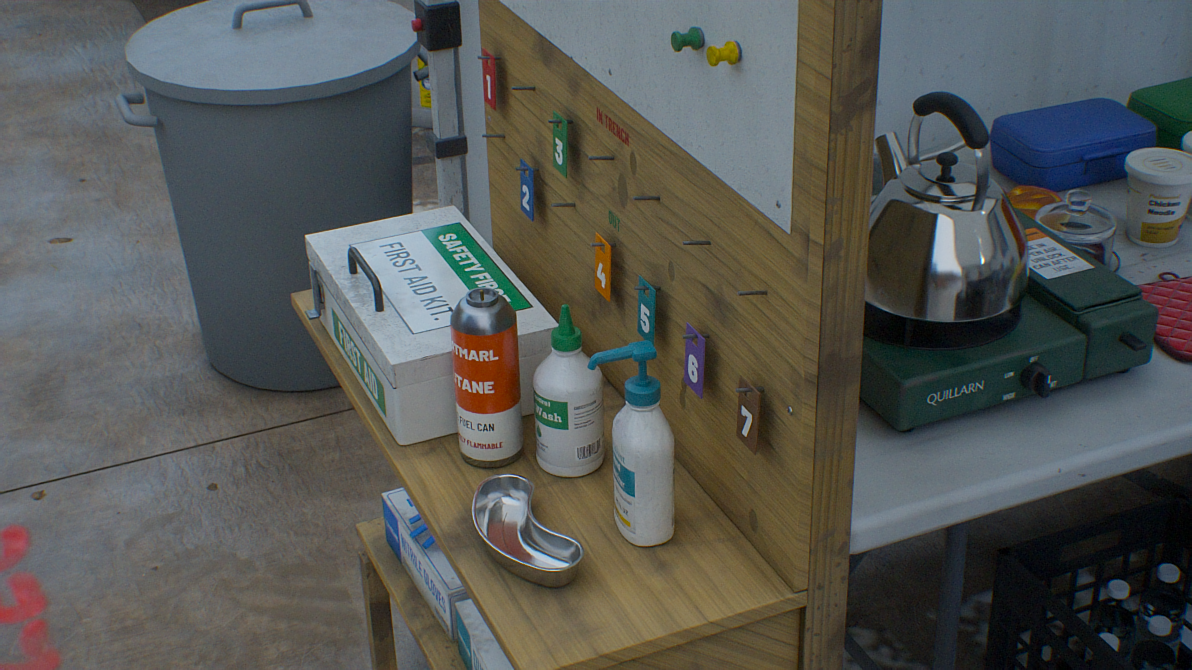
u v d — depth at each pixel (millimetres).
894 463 1834
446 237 2055
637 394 1623
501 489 1752
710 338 1665
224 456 3227
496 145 2146
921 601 2805
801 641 1660
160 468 3197
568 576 1625
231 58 3122
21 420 3355
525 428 1879
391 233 2069
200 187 3208
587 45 1791
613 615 1596
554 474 1794
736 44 1468
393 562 2237
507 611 1604
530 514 1688
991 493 1799
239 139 3114
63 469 3202
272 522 3039
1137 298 1960
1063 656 2360
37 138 4589
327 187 3194
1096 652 2285
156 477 3171
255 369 3402
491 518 1733
